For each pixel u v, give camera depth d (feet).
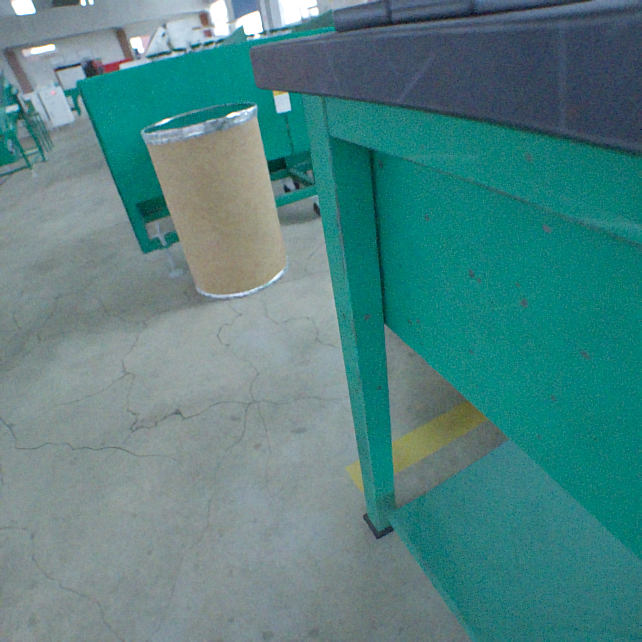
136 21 73.180
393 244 1.418
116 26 72.184
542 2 0.672
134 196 5.447
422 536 2.130
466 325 1.210
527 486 2.248
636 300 0.685
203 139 4.184
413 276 1.380
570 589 1.792
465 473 2.386
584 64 0.382
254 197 4.827
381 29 0.652
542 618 1.721
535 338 0.964
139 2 71.853
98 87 4.594
